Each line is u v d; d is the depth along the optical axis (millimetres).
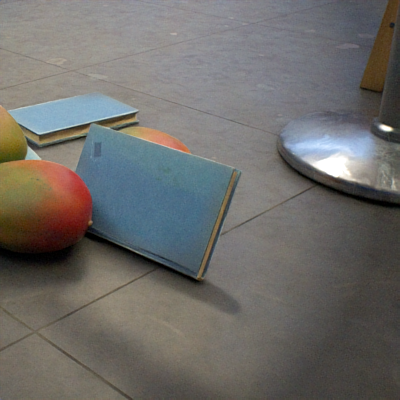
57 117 1172
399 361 658
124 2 2079
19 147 938
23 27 1815
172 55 1576
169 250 791
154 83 1399
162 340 688
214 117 1229
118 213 838
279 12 1950
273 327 705
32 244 787
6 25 1835
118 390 626
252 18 1889
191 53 1590
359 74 1444
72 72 1467
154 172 819
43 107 1216
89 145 880
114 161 854
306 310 730
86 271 797
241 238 860
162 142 879
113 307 736
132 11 1972
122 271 797
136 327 706
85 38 1713
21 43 1675
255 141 1132
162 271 796
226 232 874
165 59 1548
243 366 653
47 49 1626
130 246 823
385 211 920
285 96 1325
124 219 832
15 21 1874
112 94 1341
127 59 1550
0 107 963
